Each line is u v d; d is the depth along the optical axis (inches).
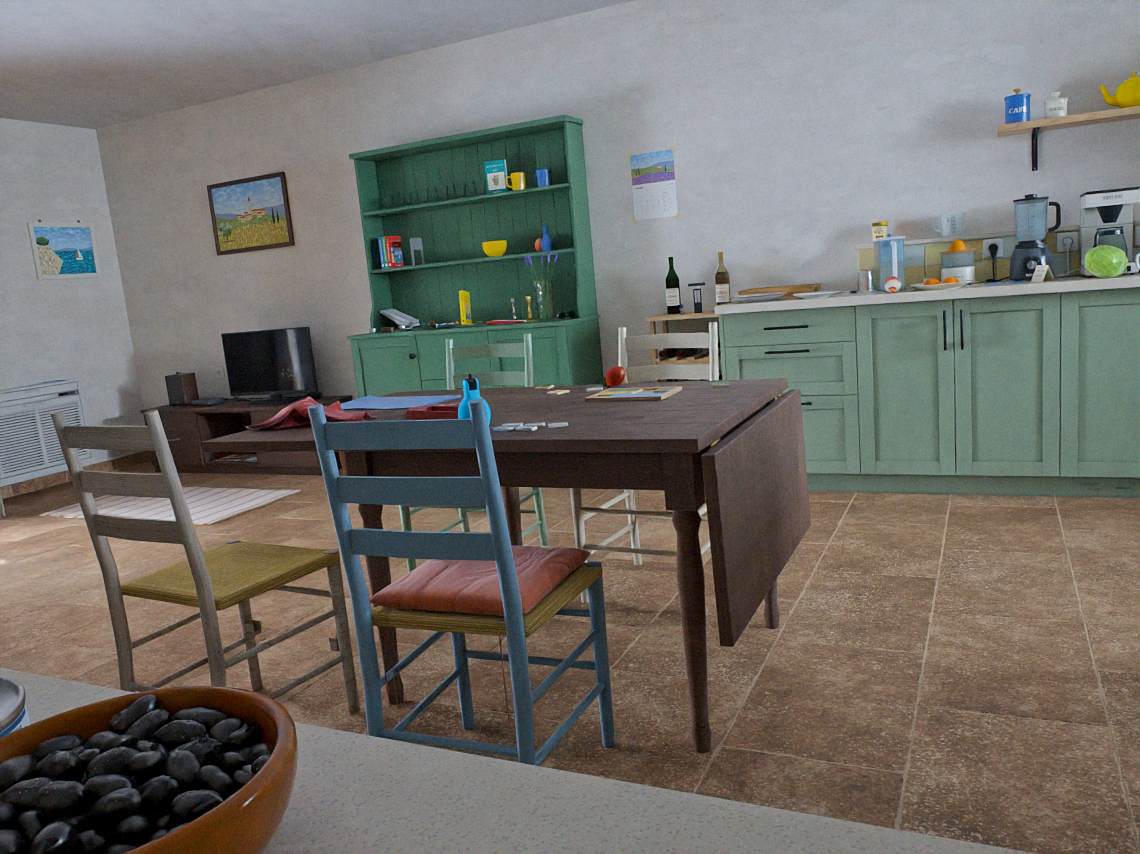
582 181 190.77
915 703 84.51
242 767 11.36
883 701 85.46
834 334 155.07
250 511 189.87
